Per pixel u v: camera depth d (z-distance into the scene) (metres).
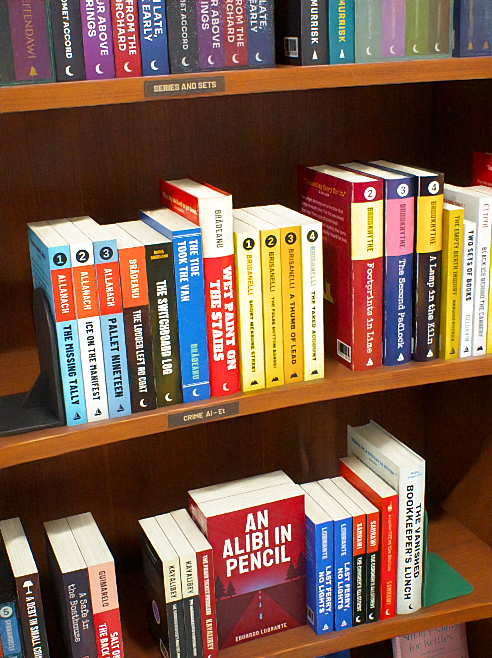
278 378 1.153
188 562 1.181
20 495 1.376
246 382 1.139
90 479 1.411
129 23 0.963
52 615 1.360
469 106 1.355
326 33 1.043
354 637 1.298
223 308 1.098
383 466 1.300
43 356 1.102
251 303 1.110
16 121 1.220
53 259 1.003
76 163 1.266
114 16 0.955
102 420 1.077
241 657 1.256
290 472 1.546
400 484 1.264
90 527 1.212
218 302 1.093
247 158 1.357
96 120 1.259
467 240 1.171
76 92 0.946
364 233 1.133
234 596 1.256
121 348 1.061
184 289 1.072
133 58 0.975
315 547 1.249
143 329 1.066
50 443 1.042
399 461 1.278
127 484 1.438
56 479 1.390
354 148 1.418
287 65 1.071
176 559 1.172
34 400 1.099
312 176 1.209
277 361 1.145
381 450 1.312
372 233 1.137
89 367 1.054
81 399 1.062
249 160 1.359
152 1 0.966
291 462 1.541
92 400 1.067
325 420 1.542
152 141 1.297
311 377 1.168
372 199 1.123
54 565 1.181
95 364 1.056
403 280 1.169
